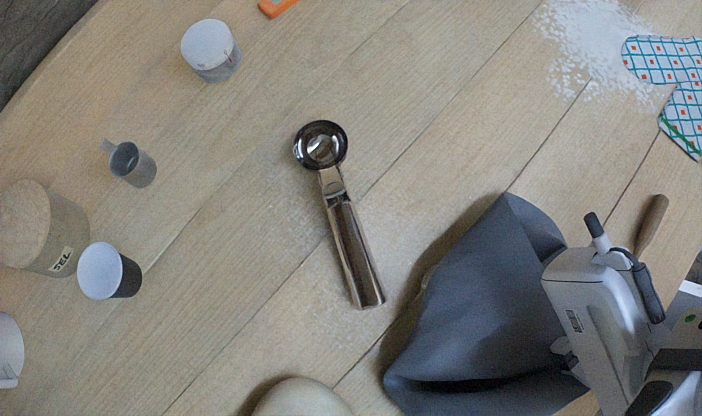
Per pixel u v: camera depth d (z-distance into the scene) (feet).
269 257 1.613
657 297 0.838
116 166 1.657
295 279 1.586
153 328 1.581
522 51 1.738
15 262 1.377
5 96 1.428
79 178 1.777
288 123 1.740
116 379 1.539
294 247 1.615
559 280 1.015
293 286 1.580
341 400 1.401
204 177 1.716
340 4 1.869
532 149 1.629
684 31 1.710
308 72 1.791
